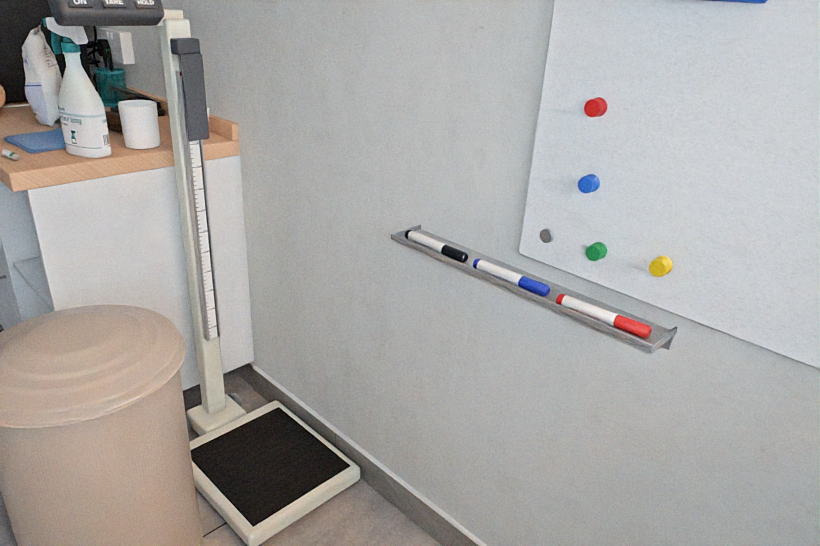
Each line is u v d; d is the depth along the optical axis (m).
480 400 1.142
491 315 1.063
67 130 1.282
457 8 0.938
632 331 0.811
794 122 0.648
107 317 1.004
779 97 0.651
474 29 0.927
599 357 0.929
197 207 1.351
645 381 0.884
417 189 1.107
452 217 1.065
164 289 1.491
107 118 1.488
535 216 0.915
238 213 1.568
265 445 1.514
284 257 1.499
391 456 1.405
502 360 1.074
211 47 1.472
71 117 1.261
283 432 1.561
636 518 0.963
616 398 0.928
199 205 1.352
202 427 1.563
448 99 0.999
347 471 1.454
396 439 1.372
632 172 0.789
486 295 1.059
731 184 0.709
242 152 1.503
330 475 1.434
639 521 0.960
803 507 0.774
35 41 1.430
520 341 1.033
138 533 1.000
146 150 1.368
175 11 1.206
